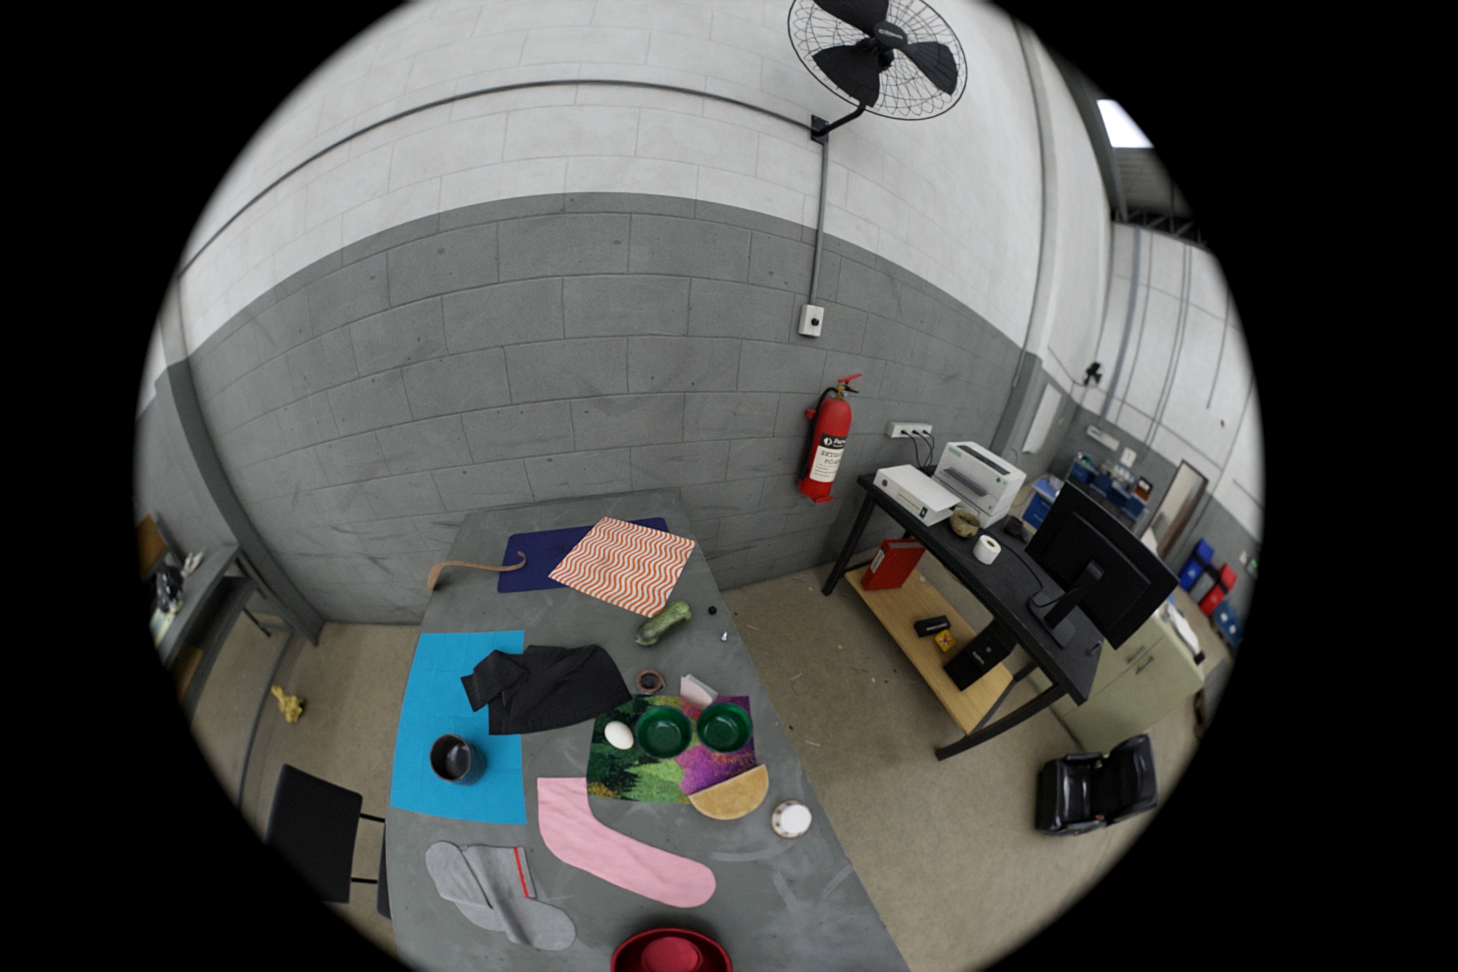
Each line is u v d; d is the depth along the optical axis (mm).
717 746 403
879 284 983
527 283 682
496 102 293
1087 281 1422
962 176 686
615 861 218
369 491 781
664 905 160
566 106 383
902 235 867
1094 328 2152
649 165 577
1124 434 2231
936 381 1387
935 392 1432
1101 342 2324
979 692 874
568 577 724
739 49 323
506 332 737
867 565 1692
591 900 150
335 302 418
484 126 335
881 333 1119
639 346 899
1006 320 1311
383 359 603
